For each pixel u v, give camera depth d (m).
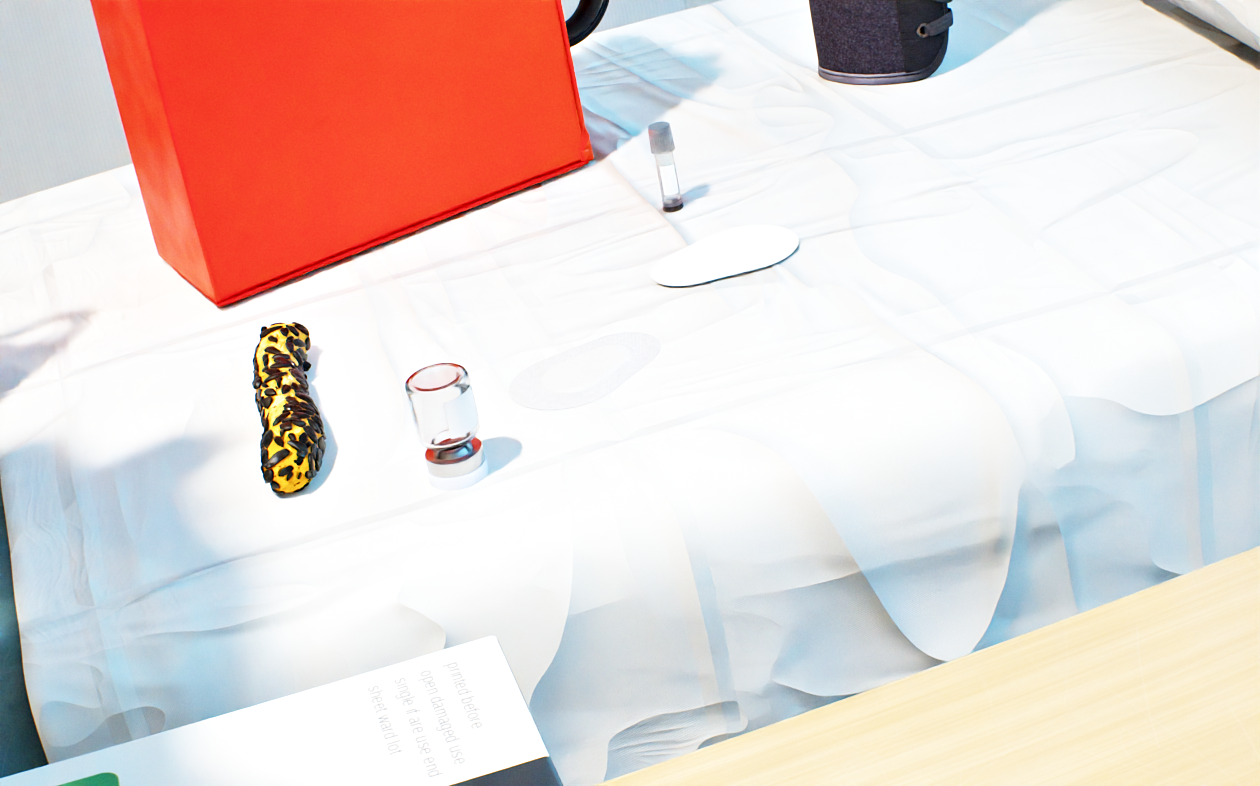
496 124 1.217
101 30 1.168
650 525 0.903
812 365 0.994
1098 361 0.953
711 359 1.017
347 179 1.179
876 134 1.234
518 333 1.077
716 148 1.254
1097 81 1.255
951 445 0.931
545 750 0.425
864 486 0.922
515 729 0.432
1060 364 0.953
